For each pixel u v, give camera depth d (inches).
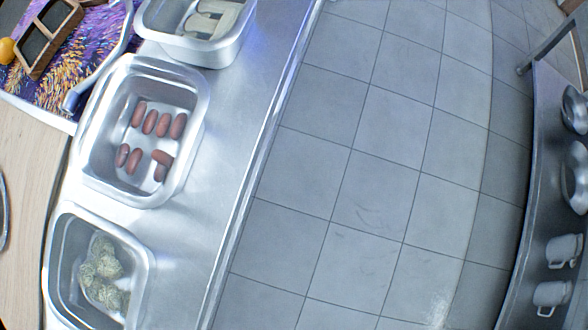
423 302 50.61
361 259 51.80
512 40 63.33
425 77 59.20
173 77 16.09
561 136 50.22
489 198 54.91
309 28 51.20
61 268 14.37
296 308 49.70
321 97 57.19
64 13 20.03
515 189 55.55
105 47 20.02
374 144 55.89
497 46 62.38
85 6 20.67
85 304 15.89
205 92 15.45
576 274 44.31
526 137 58.05
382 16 61.67
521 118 58.89
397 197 54.17
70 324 12.48
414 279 51.41
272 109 20.07
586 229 46.47
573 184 47.88
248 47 20.40
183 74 15.60
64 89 19.24
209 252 17.70
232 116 19.39
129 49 20.02
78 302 15.35
